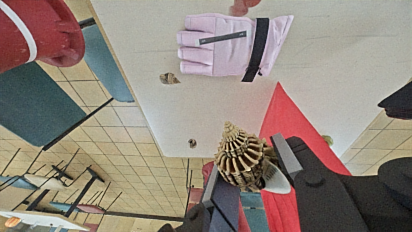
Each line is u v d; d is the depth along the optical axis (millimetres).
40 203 4360
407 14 257
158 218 3941
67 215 2076
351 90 359
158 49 338
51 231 2567
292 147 68
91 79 1281
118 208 3915
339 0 254
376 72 326
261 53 281
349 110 397
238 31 267
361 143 1482
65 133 635
